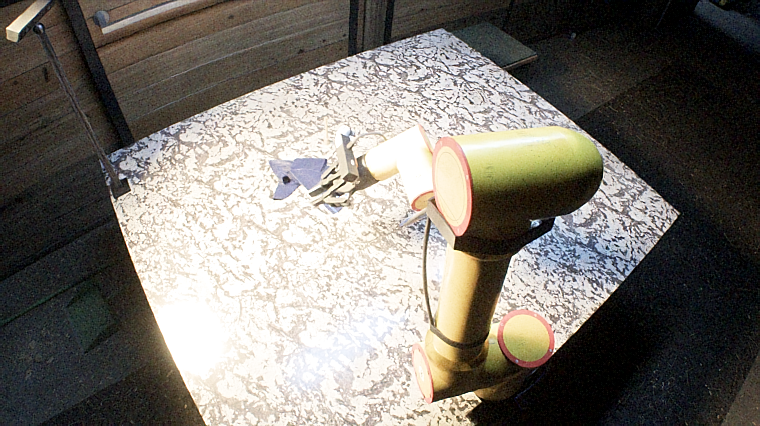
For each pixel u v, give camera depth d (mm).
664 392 1639
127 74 1463
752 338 1809
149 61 1490
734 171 2633
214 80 1757
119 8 1259
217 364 903
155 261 1045
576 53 3338
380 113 1451
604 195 1301
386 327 991
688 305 1922
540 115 1521
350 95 1501
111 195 1163
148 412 1470
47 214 1693
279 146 1323
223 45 1659
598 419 1570
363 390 897
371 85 1546
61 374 1500
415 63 1658
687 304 1925
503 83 1625
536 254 1144
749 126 3057
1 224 1538
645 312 1890
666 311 1897
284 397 874
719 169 2622
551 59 3217
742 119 3109
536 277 1099
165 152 1280
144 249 1063
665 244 2157
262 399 866
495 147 448
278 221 1151
